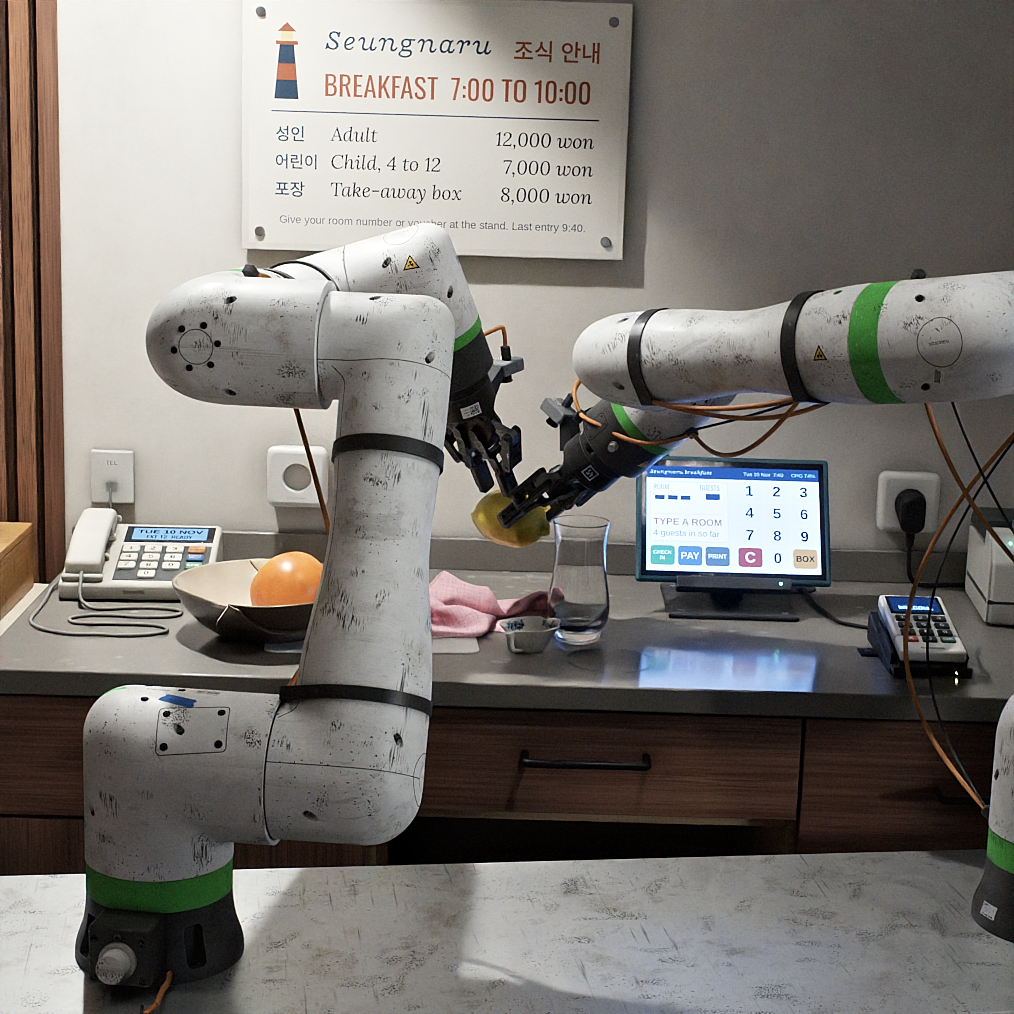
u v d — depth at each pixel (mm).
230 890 1854
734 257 2744
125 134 2709
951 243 2740
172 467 2803
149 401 2784
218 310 1882
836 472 2805
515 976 1841
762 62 2690
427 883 2050
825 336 2016
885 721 2304
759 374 2095
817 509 2642
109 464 2790
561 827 2897
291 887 2029
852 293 2021
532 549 2813
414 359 1867
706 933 1949
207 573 2512
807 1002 1806
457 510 2816
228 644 2409
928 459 2801
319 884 2039
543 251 2726
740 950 1912
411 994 1797
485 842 2902
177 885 1795
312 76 2678
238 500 2813
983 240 2739
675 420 2335
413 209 2714
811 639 2513
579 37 2668
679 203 2729
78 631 2445
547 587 2736
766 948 1918
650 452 2374
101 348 2769
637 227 2735
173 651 2372
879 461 2802
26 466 2803
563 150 2698
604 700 2289
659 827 2897
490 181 2706
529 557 2815
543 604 2598
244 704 1795
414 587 1825
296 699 1797
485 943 1910
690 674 2344
